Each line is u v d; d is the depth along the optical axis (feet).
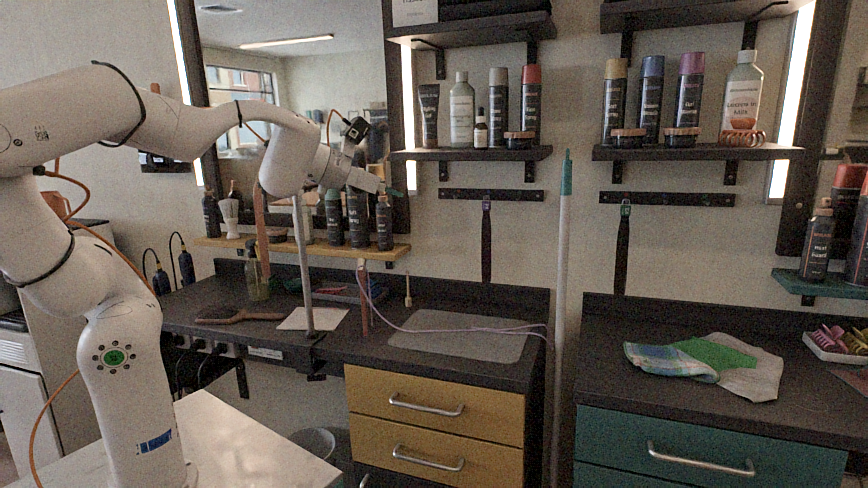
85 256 1.990
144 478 2.188
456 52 3.935
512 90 3.852
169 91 5.153
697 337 3.561
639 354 3.302
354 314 4.212
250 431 2.812
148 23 5.015
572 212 3.933
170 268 5.883
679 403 2.758
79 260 1.952
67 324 5.343
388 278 4.681
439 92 3.849
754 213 3.462
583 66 3.618
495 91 3.602
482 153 3.333
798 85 3.089
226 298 4.719
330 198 4.382
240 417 2.951
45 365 5.151
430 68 4.049
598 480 3.043
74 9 5.341
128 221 5.937
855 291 3.022
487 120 3.989
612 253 3.902
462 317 4.042
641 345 3.439
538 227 4.069
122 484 2.182
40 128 1.640
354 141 2.760
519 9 3.042
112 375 2.017
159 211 5.691
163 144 2.077
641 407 2.806
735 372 3.025
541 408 4.231
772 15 3.023
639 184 3.692
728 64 3.286
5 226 1.769
